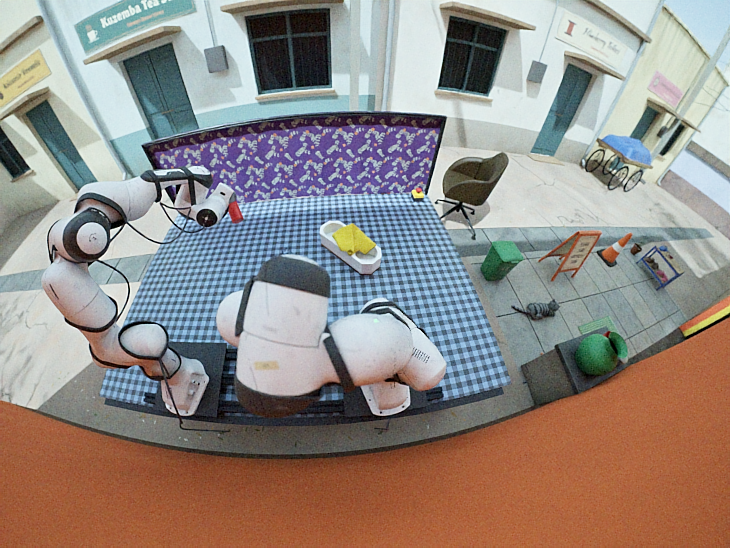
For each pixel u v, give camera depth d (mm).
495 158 1938
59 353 1412
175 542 156
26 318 1589
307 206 1462
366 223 1353
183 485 395
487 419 1280
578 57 2158
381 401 663
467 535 167
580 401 724
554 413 730
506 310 1812
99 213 360
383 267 1146
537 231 2494
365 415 692
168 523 198
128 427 1156
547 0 1779
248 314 262
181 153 1151
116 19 1574
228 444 1197
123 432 1126
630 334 1528
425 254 1201
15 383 1108
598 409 471
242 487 453
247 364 242
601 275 2031
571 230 2540
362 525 247
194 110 2974
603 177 3972
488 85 3099
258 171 1336
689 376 257
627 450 181
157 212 2774
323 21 2346
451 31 2461
